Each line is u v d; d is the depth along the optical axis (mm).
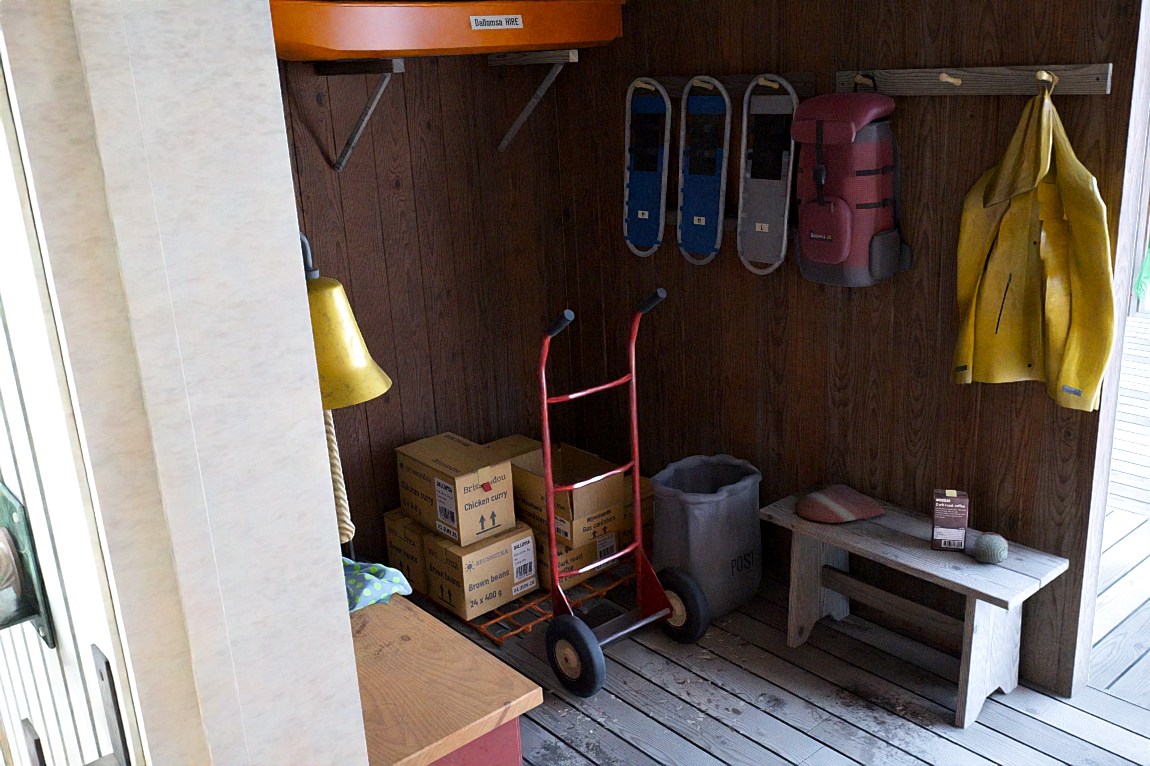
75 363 715
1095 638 3257
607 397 4252
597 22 3559
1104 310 2565
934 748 2796
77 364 716
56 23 667
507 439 4087
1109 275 2538
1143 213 6649
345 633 902
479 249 3972
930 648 3253
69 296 704
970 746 2796
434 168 3768
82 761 1052
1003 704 2968
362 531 3867
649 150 3602
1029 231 2675
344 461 3760
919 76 2859
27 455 898
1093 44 2521
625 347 4091
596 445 4377
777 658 3245
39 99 669
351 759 932
